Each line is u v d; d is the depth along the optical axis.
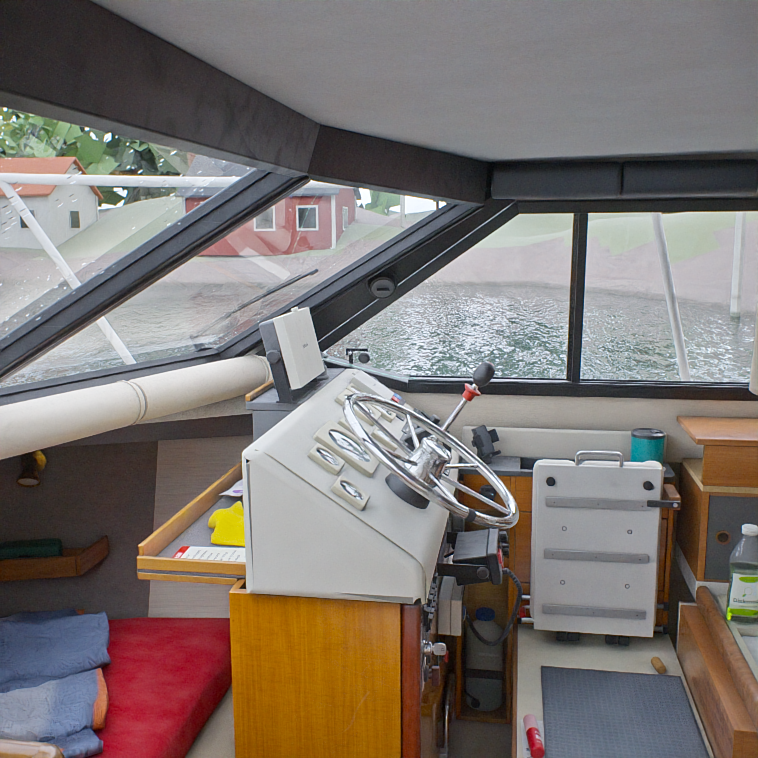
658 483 1.939
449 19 0.671
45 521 2.350
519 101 1.094
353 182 1.395
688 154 1.948
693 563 2.021
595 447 2.180
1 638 1.977
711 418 2.125
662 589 2.077
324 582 1.411
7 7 0.501
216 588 2.383
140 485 2.397
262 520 1.410
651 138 1.579
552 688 1.848
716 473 1.931
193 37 0.704
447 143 1.572
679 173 1.906
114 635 2.182
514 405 2.230
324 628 1.456
